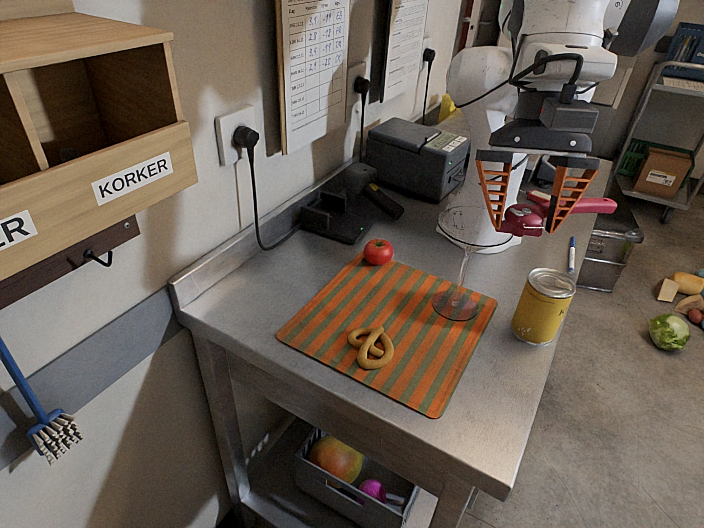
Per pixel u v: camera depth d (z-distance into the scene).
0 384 0.572
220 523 1.259
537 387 0.689
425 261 0.934
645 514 1.433
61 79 0.502
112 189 0.435
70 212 0.407
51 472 0.691
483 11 2.624
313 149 1.012
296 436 1.339
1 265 0.371
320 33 0.826
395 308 0.811
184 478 1.023
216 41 0.678
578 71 0.425
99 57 0.496
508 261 0.948
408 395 0.662
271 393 0.871
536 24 0.476
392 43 1.079
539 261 0.954
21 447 0.624
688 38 2.787
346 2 0.862
